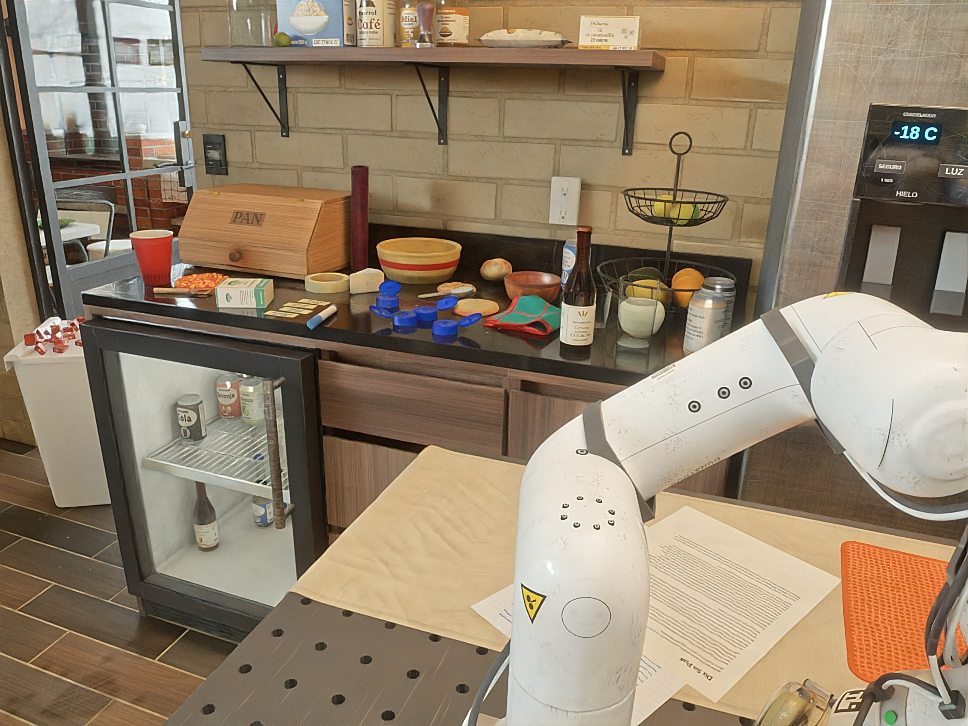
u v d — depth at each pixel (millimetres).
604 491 430
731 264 1709
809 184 981
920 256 1050
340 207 1826
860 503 1103
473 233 1900
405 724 625
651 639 731
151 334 1545
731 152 1651
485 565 842
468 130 1838
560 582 381
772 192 1648
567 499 420
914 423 333
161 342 1535
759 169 1641
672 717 639
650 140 1699
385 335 1395
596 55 1453
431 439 1438
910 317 393
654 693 664
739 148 1641
